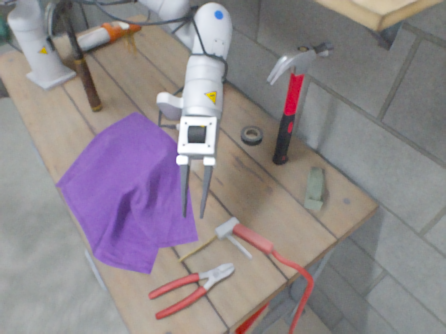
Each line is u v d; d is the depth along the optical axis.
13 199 1.752
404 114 0.645
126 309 0.619
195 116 0.575
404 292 0.875
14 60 1.164
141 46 1.233
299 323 1.363
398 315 0.939
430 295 0.803
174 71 1.129
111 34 1.201
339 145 0.828
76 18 2.522
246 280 0.657
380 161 0.745
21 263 1.521
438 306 0.798
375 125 0.712
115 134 0.920
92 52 1.203
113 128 0.938
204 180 0.557
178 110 0.594
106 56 1.186
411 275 0.826
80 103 1.012
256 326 1.189
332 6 0.381
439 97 0.576
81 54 0.853
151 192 0.762
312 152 0.887
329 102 0.791
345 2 0.366
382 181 0.766
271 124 0.958
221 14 0.590
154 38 1.273
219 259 0.685
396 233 0.804
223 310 0.619
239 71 1.044
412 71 0.594
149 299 0.631
